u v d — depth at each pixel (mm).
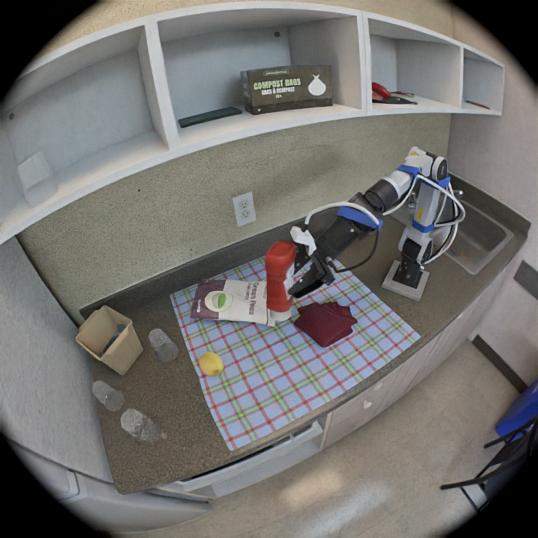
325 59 575
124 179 700
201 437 582
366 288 891
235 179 876
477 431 1138
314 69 536
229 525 969
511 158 941
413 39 689
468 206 1214
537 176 835
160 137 539
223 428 599
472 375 1425
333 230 559
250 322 840
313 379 682
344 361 709
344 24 452
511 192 1022
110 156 514
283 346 767
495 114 844
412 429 1272
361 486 1082
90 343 714
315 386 666
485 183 1160
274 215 1032
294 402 639
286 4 351
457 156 1260
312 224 1118
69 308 812
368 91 545
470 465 993
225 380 701
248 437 579
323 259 573
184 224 880
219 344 789
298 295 602
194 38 542
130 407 641
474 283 842
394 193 542
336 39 503
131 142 576
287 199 1018
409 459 1140
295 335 790
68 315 823
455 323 970
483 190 1189
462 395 1345
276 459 1144
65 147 545
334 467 1193
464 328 1206
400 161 1180
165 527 889
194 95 649
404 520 868
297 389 665
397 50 791
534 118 708
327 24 493
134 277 892
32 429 324
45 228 634
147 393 676
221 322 849
